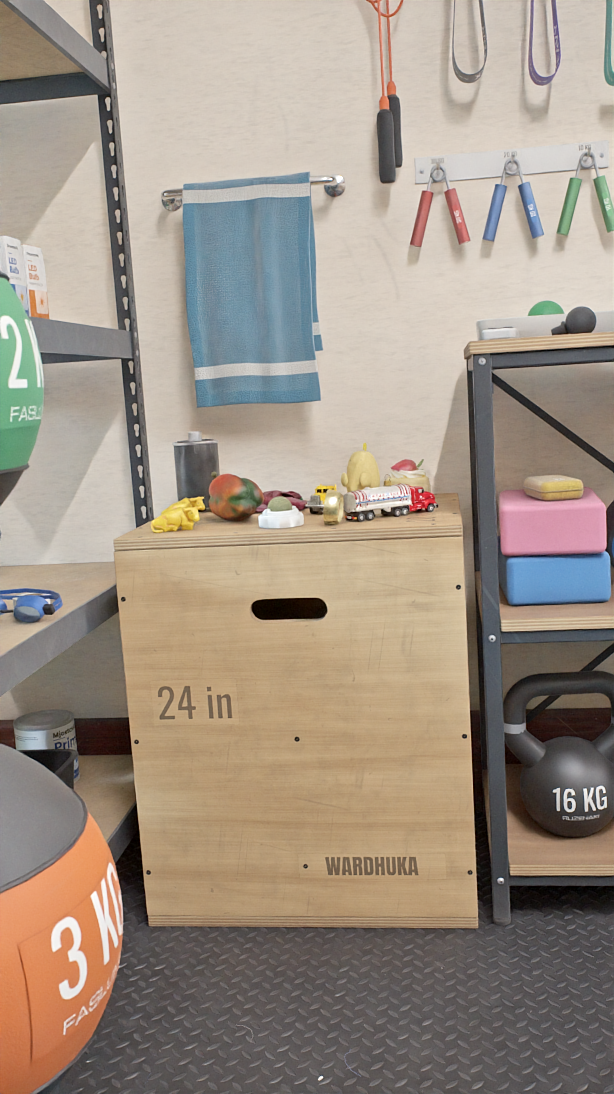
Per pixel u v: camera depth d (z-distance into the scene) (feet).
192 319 5.982
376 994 4.567
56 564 6.404
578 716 6.242
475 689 6.389
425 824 5.000
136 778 5.149
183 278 6.205
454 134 5.883
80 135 6.145
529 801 5.240
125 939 5.164
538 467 6.125
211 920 5.223
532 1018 4.328
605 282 5.911
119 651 6.640
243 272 5.917
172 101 6.047
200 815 5.138
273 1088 3.995
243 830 5.123
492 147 5.869
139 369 6.142
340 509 5.025
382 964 4.799
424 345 6.093
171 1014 4.514
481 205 5.927
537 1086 3.914
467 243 5.970
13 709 6.798
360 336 6.131
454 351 6.077
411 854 5.032
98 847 1.857
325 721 4.978
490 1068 4.032
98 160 6.155
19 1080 1.633
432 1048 4.174
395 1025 4.339
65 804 1.838
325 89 5.931
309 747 5.010
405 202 5.976
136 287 6.249
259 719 5.019
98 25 5.883
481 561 4.794
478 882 5.519
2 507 6.581
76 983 1.689
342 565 4.845
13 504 6.569
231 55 5.965
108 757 6.545
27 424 1.675
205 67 5.994
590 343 4.565
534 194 5.882
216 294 5.951
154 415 6.363
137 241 6.204
